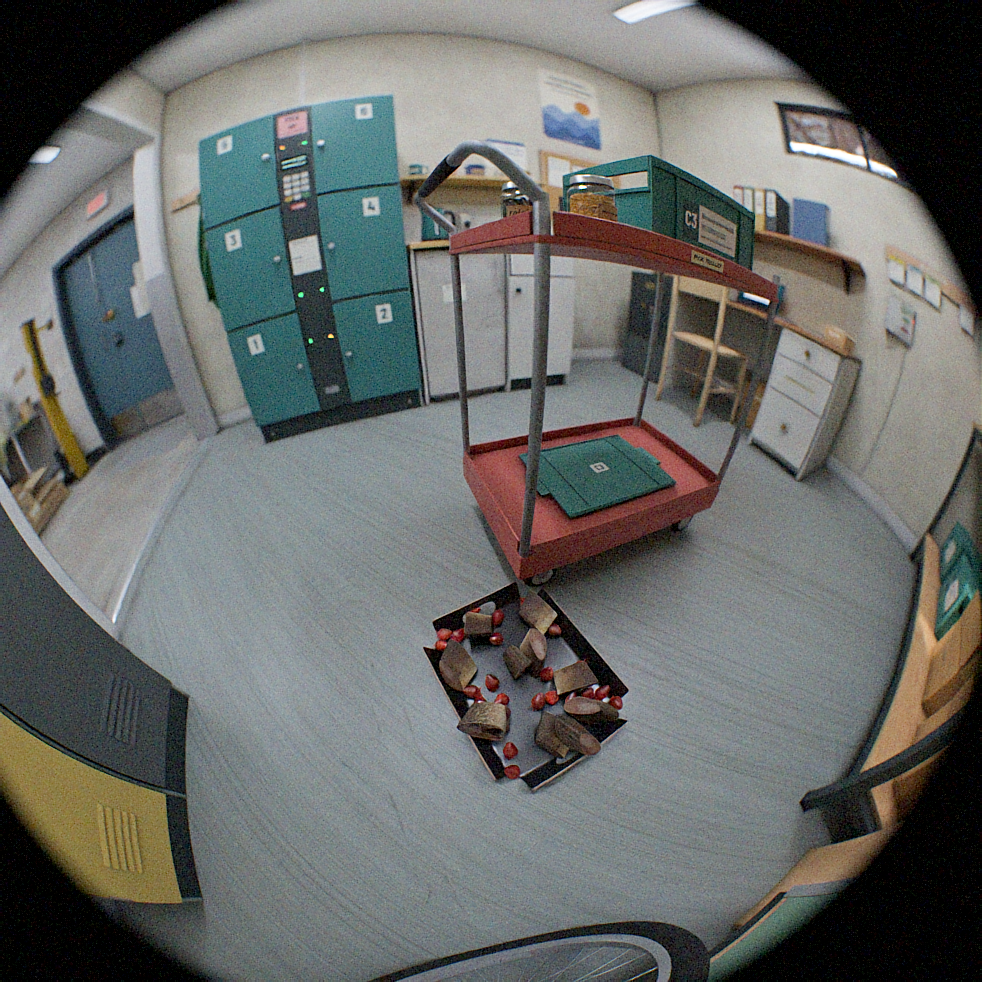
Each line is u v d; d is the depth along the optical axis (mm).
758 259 1193
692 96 649
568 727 493
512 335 1684
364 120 758
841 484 1080
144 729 364
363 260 1232
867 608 531
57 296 938
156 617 772
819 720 370
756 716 469
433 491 1221
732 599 743
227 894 192
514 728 580
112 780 194
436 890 307
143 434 2227
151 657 655
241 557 996
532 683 657
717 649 640
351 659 725
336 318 1366
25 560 198
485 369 1797
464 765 527
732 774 384
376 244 1201
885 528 760
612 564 905
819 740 328
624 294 2183
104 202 712
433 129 1139
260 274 1105
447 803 463
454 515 1114
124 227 1074
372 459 1423
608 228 321
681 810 364
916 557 521
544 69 828
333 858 346
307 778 486
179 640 720
